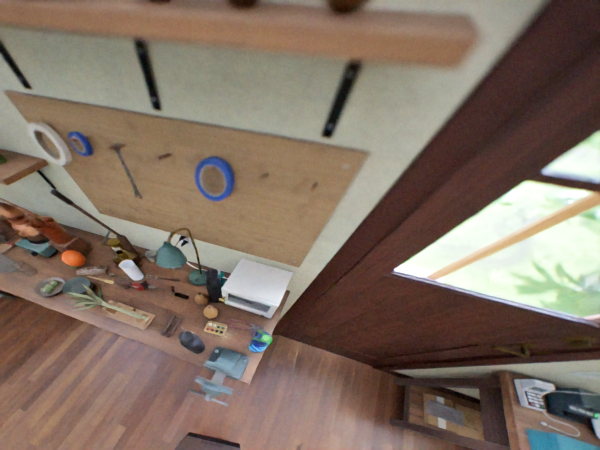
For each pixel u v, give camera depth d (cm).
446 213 44.7
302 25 19.3
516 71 25.8
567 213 127.7
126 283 96.5
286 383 159.8
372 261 64.6
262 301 73.6
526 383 87.6
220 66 35.8
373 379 162.2
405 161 38.8
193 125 44.7
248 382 77.6
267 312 83.0
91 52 40.5
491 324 72.0
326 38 19.4
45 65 45.6
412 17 21.5
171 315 89.7
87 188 79.0
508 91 27.3
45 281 99.2
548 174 34.3
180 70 38.2
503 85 27.0
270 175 48.9
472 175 37.4
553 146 31.1
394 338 109.7
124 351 171.2
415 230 50.6
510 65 25.6
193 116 44.5
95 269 101.0
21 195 107.5
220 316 91.8
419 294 70.9
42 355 168.5
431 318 80.9
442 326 83.2
